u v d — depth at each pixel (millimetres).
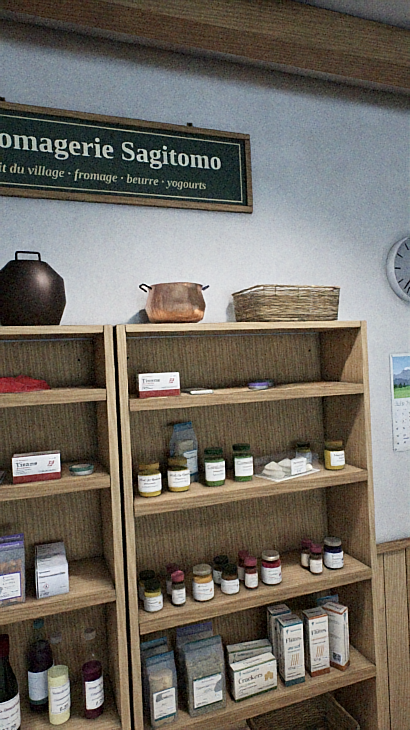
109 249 1691
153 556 1724
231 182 1845
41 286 1417
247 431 1857
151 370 1727
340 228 2029
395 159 2134
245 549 1850
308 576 1685
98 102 1682
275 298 1621
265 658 1637
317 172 1992
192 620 1488
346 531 1861
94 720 1446
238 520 1841
